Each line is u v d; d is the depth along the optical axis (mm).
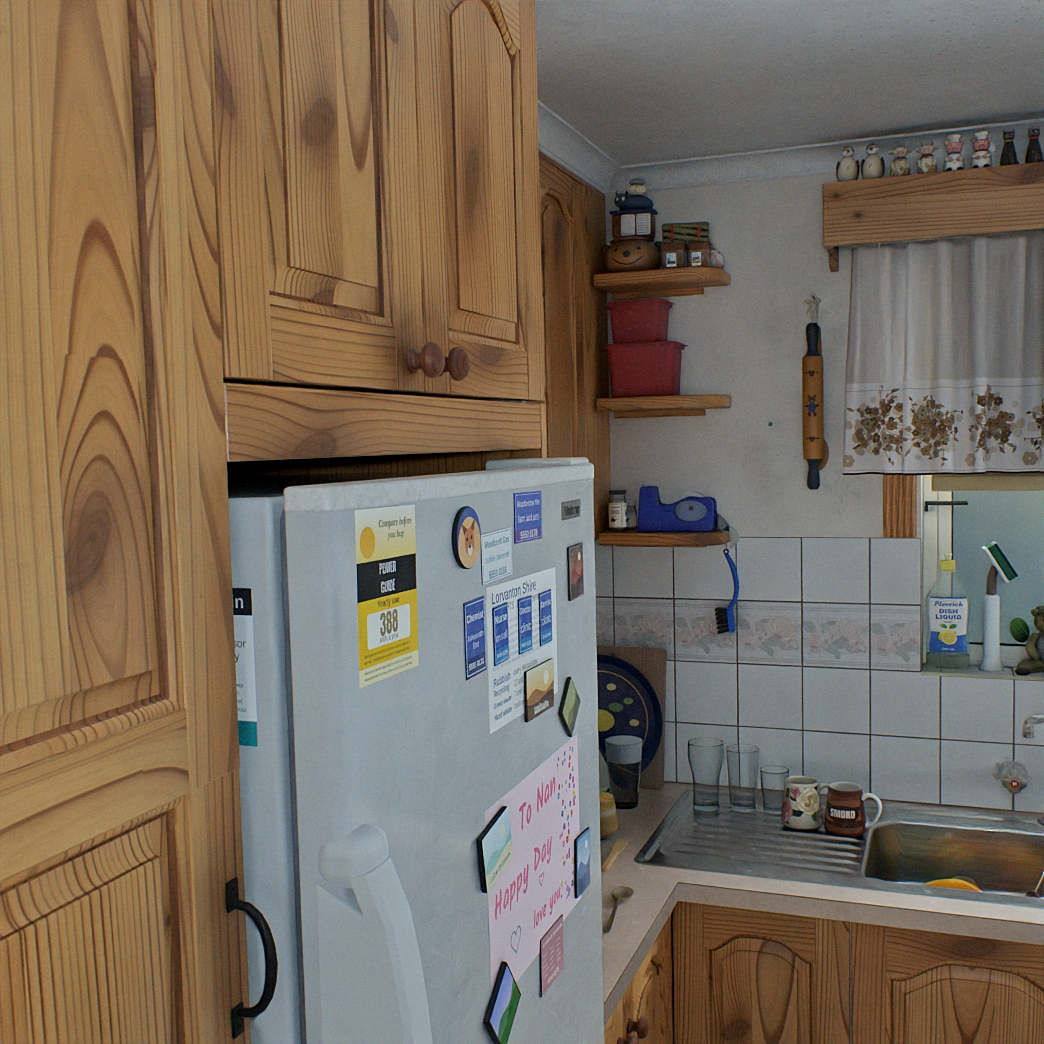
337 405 1015
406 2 1138
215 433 845
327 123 996
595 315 2716
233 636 867
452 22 1245
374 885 862
